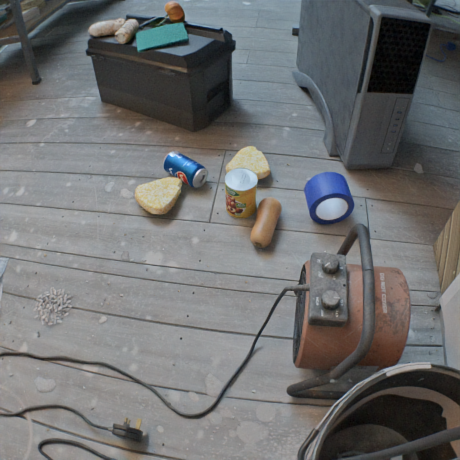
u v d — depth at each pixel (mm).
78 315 807
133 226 962
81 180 1070
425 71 1518
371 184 1052
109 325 795
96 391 702
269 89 1353
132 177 1072
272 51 1563
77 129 1228
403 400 548
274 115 1249
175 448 637
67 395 691
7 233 951
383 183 1055
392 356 570
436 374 470
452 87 1446
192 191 1035
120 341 773
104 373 727
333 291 556
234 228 956
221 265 890
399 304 570
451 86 1451
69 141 1188
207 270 882
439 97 1379
